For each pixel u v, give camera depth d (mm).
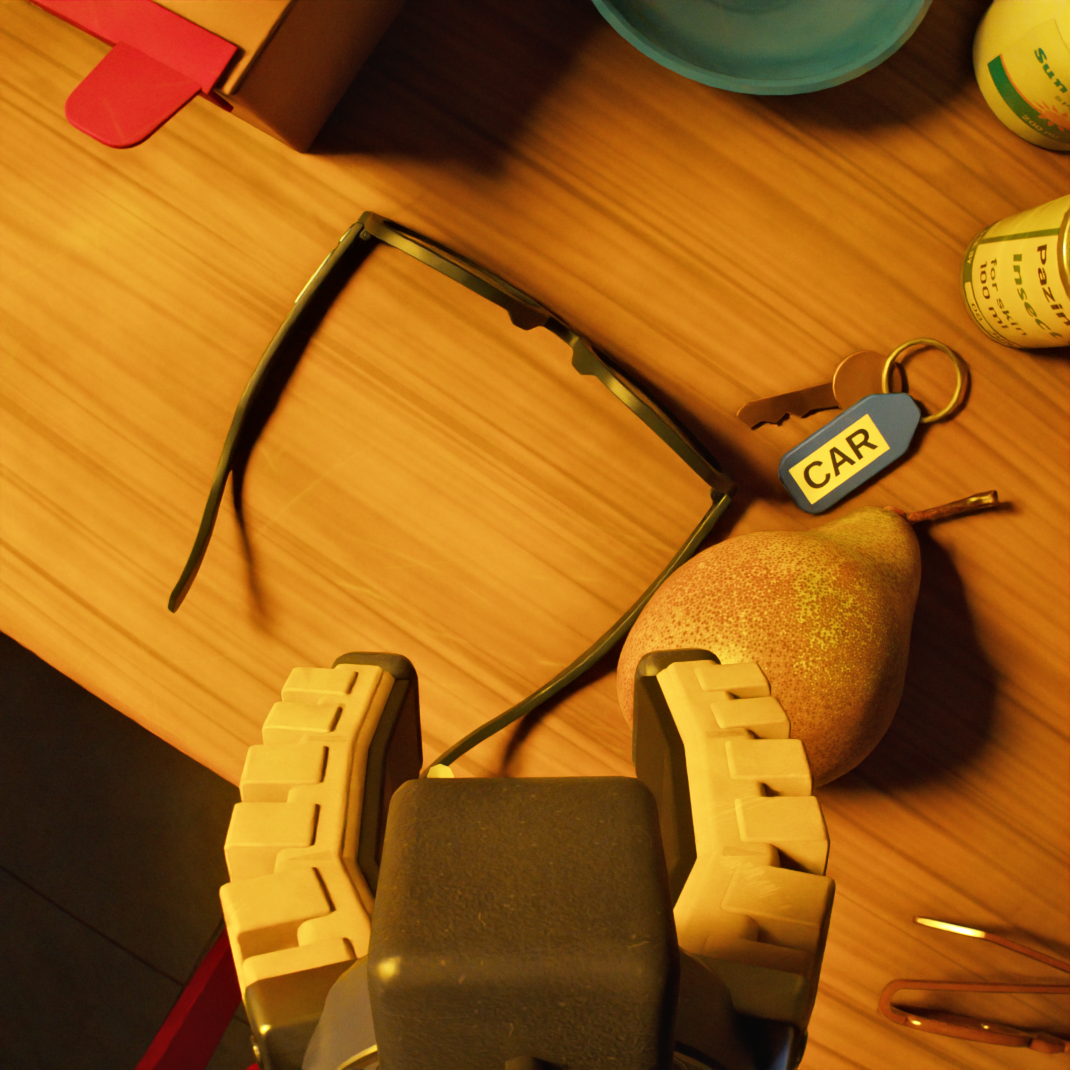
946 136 373
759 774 163
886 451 379
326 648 394
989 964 403
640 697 191
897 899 401
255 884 141
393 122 375
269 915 135
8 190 379
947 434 383
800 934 135
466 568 390
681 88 373
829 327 380
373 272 381
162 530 391
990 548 387
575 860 93
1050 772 395
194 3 284
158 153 377
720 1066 107
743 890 140
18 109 376
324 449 387
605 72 372
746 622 320
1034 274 309
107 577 393
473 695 395
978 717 393
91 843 1299
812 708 315
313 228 379
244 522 390
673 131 374
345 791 160
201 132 376
